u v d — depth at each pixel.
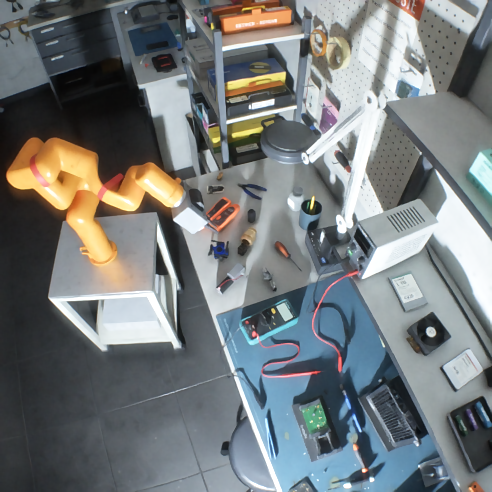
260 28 1.230
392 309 0.905
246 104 1.424
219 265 1.351
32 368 2.032
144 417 1.901
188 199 1.116
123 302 1.913
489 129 0.647
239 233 1.423
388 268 0.967
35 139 1.069
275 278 1.320
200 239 1.411
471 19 0.599
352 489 0.948
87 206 1.300
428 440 1.008
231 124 1.763
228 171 1.594
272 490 1.191
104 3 2.703
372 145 1.105
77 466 1.747
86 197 1.311
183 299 2.273
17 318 2.203
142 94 2.424
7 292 2.302
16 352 2.082
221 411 1.920
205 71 1.575
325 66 1.200
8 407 1.900
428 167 0.886
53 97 3.471
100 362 2.062
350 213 0.908
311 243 1.313
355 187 0.840
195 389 1.985
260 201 1.503
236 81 1.440
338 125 0.806
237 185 1.550
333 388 1.111
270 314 1.206
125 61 3.189
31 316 2.211
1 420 1.856
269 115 1.797
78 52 2.940
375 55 0.929
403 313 0.898
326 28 1.102
